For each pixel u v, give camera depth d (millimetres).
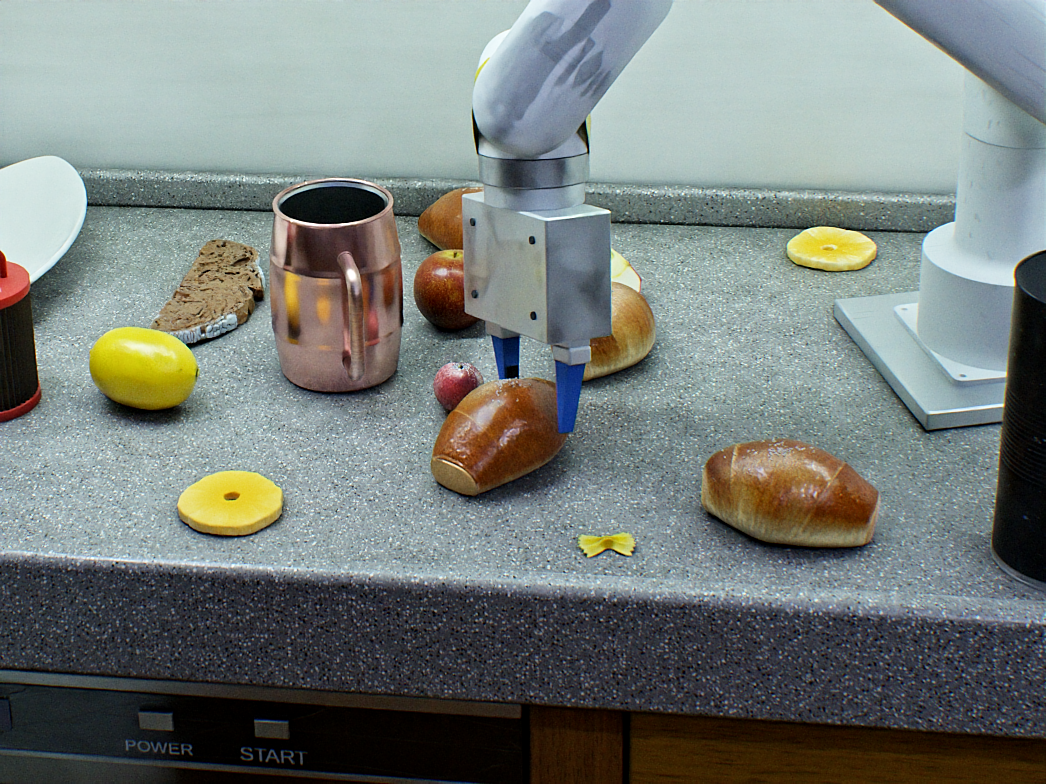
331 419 1722
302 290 1723
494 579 1475
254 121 2062
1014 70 1520
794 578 1502
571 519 1579
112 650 1540
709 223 2011
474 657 1493
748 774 1512
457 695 1507
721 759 1510
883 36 1932
